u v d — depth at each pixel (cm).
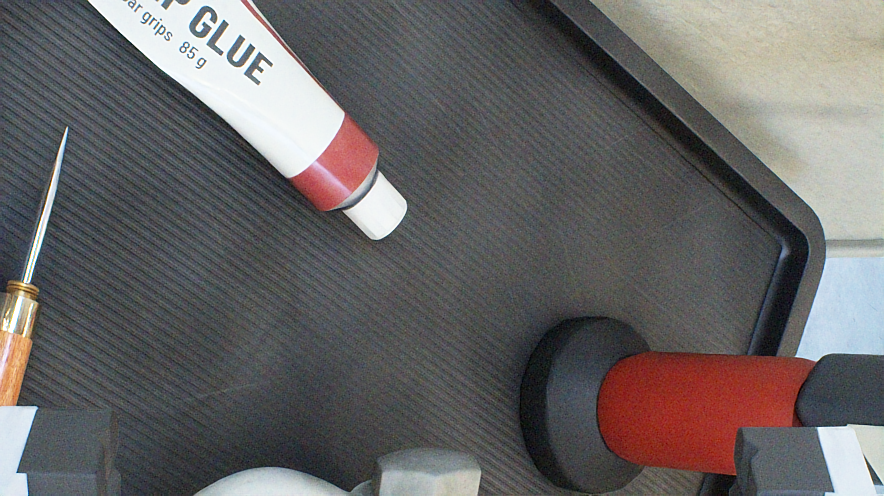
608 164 81.5
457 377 76.4
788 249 88.9
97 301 66.0
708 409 72.7
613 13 85.5
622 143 82.0
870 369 68.3
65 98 65.0
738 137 91.5
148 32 66.3
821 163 90.6
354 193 69.4
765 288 88.1
